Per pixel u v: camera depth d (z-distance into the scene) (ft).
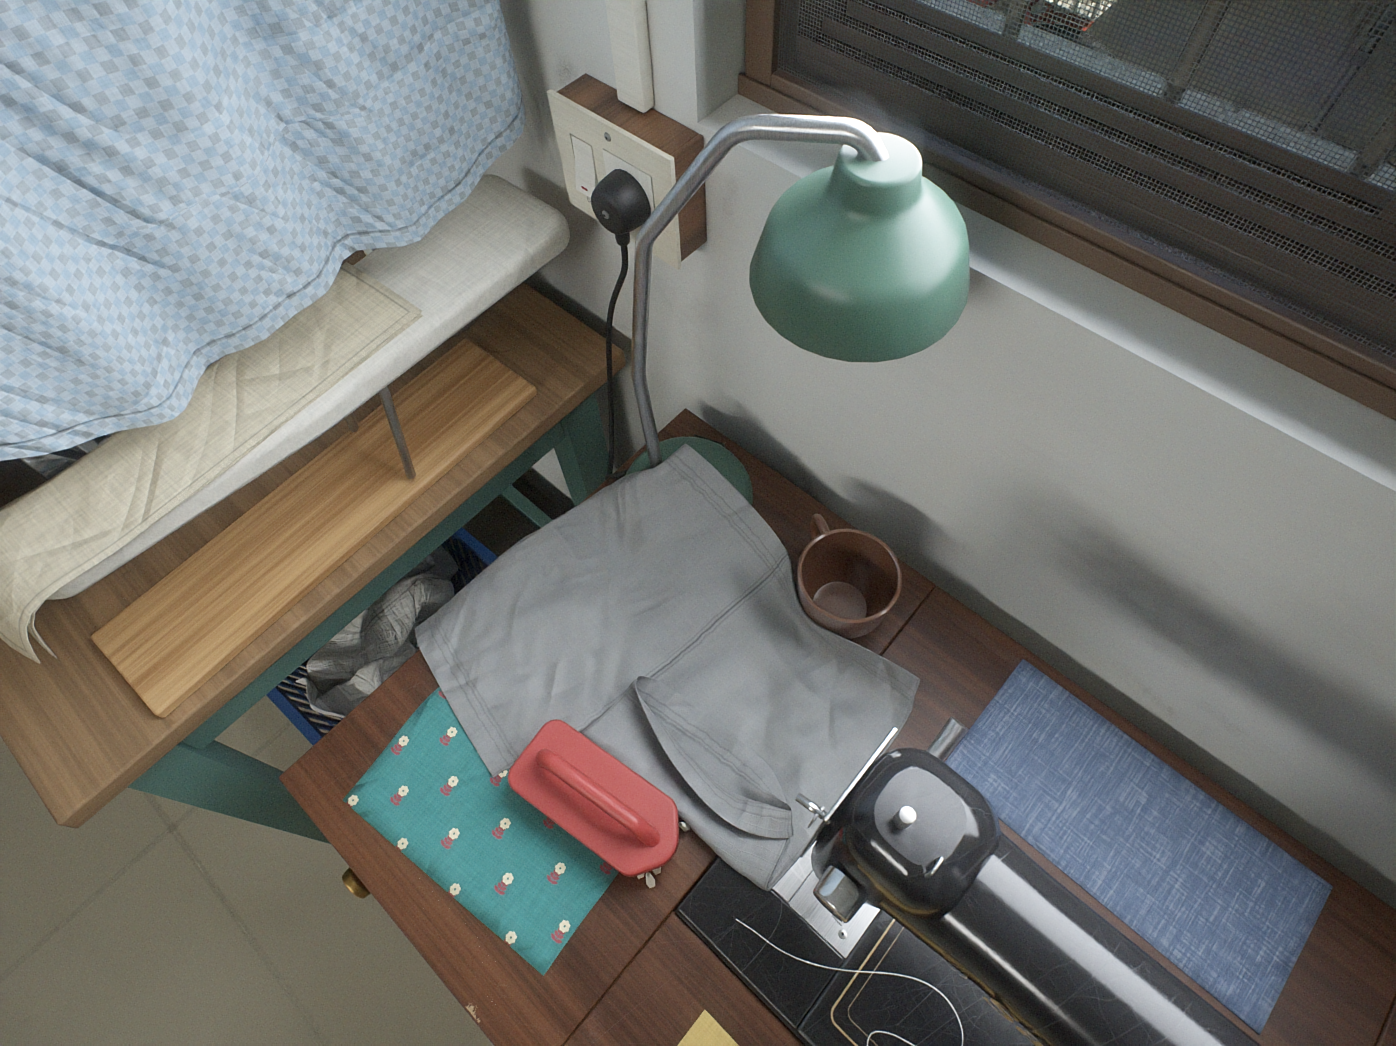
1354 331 1.292
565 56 1.848
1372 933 1.715
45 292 1.387
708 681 2.027
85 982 3.960
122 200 1.433
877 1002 1.665
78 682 2.049
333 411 1.862
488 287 2.027
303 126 1.628
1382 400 1.236
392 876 1.849
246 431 1.791
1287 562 1.406
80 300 1.449
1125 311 1.382
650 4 1.557
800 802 1.256
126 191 1.425
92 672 2.061
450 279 2.023
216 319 1.700
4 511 1.694
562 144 1.893
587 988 1.721
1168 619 1.723
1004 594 2.101
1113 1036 1.006
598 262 2.408
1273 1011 1.652
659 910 1.791
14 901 4.160
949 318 1.303
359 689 3.523
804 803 1.249
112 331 1.524
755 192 1.714
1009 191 1.453
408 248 2.087
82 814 1.914
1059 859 1.809
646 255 1.536
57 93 1.271
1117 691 2.042
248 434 1.787
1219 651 1.680
